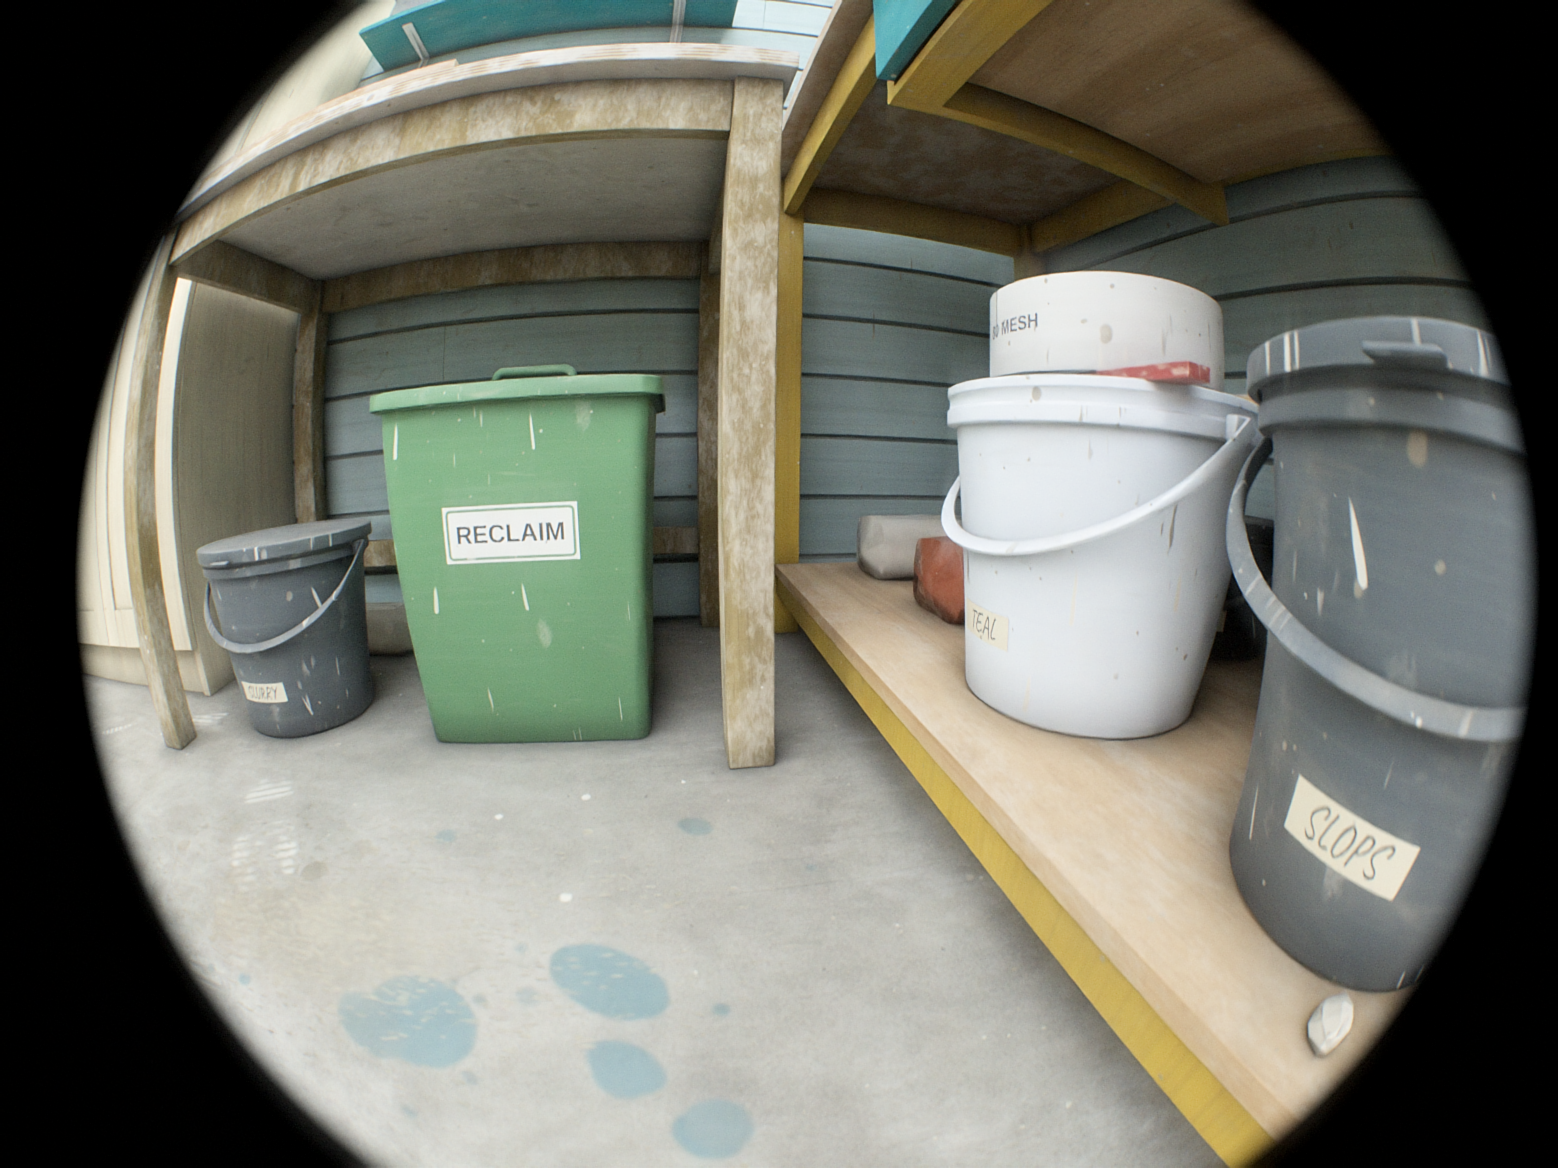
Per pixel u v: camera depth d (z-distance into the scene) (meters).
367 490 0.917
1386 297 0.355
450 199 0.604
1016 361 0.386
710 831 0.480
